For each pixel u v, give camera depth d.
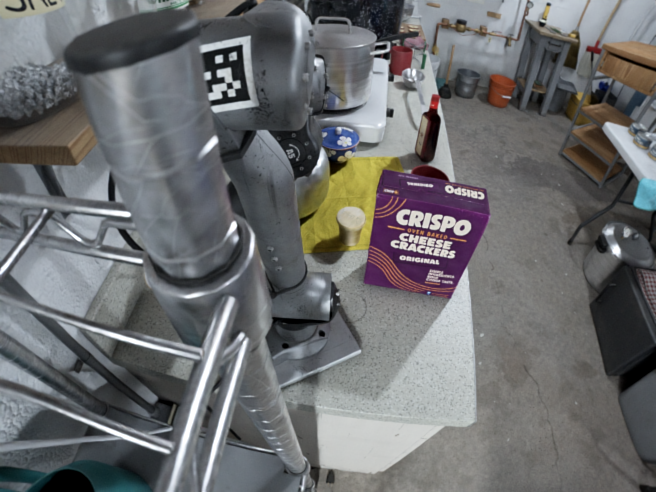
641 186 1.158
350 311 0.612
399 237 0.537
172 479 0.060
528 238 1.971
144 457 0.430
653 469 1.109
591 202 2.231
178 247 0.079
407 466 1.189
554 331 1.561
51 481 0.327
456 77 3.391
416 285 0.612
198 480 0.073
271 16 0.155
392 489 1.131
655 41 2.616
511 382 1.402
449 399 0.509
